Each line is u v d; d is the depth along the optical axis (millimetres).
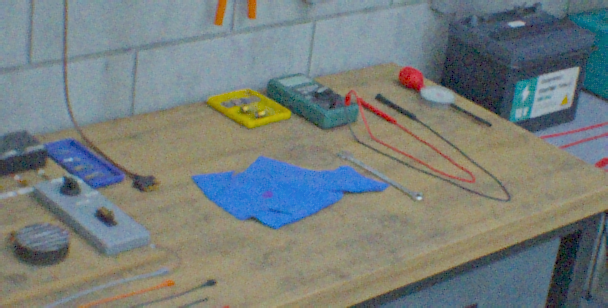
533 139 2343
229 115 2228
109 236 1733
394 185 2078
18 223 1768
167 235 1828
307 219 1934
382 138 2248
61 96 2083
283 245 1851
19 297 1616
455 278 2029
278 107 2280
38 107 2060
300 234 1888
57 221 1789
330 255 1844
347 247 1873
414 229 1955
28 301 1624
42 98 2059
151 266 1745
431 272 1926
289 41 2399
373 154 2182
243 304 1692
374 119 2320
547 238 2170
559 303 2318
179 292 1696
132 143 2084
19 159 1890
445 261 1940
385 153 2193
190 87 2272
